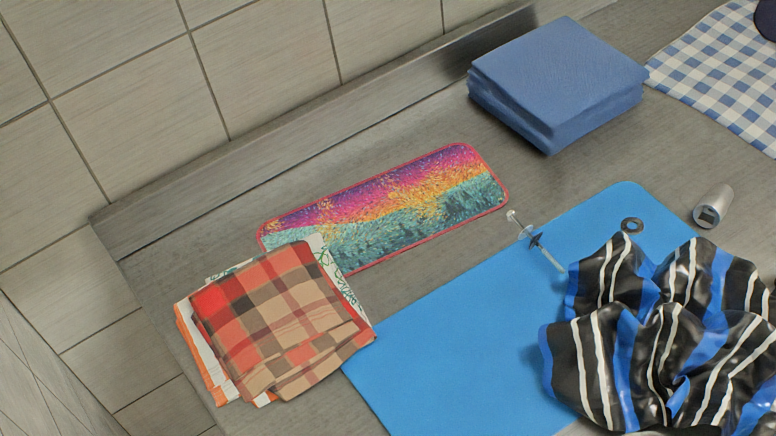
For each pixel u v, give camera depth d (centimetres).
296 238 83.1
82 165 75.9
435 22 90.4
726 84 92.1
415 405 71.1
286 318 74.7
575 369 67.7
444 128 90.9
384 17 85.5
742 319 64.9
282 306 75.4
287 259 78.2
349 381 73.4
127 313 93.3
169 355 102.8
